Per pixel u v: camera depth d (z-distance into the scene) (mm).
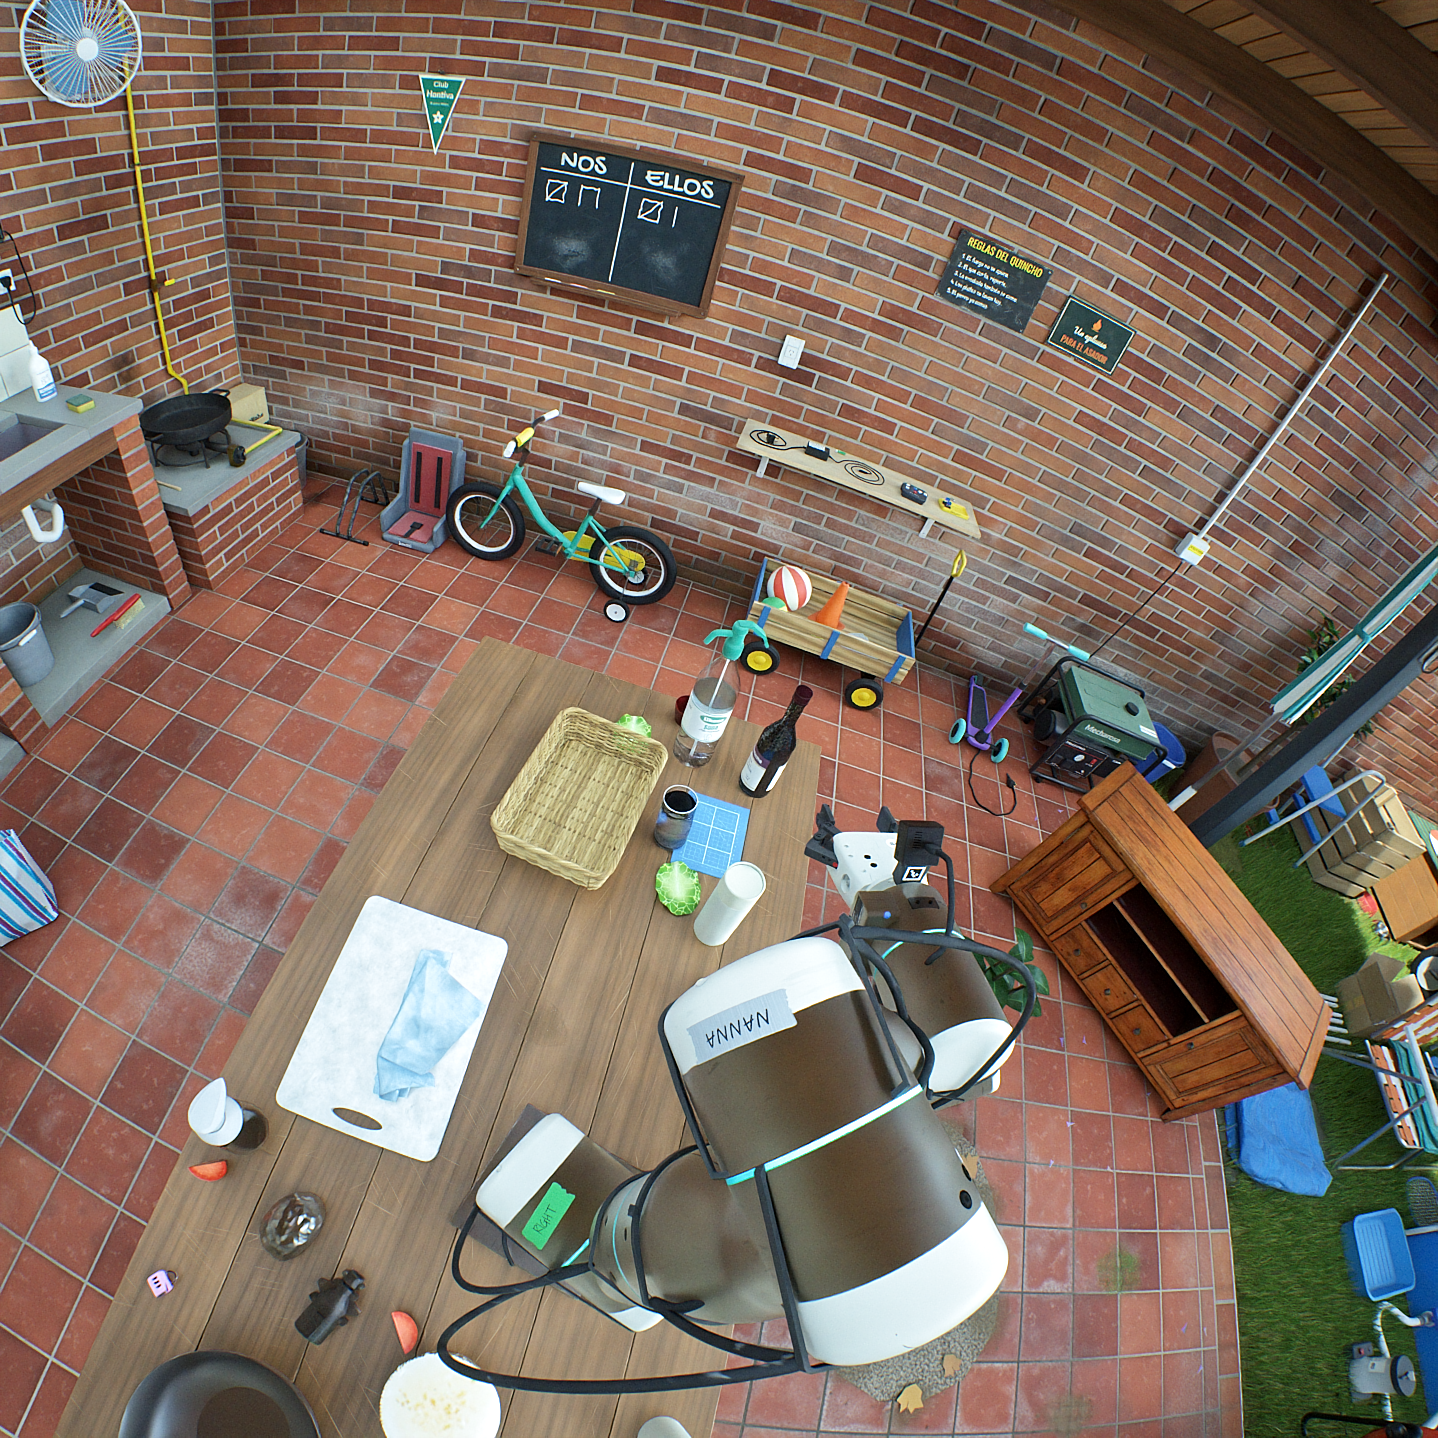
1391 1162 1745
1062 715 2740
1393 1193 1621
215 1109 624
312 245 2148
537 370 2464
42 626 1910
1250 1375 1176
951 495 2467
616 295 2118
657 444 2620
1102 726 2506
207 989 1436
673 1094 940
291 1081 793
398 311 2343
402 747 2106
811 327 2133
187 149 1697
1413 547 1919
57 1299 841
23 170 1164
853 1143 220
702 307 2141
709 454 2605
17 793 1564
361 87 1658
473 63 1587
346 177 1929
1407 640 1464
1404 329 1404
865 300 2015
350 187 1956
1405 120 682
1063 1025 1981
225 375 2551
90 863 1526
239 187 1958
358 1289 647
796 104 1578
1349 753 2761
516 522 2654
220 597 2328
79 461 1522
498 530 3024
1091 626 2738
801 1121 228
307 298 2333
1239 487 2045
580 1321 691
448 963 975
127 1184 1067
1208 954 1568
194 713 1959
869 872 675
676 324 2228
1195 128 1276
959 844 2418
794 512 2717
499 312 2298
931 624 2962
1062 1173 1622
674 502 2809
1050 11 1172
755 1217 226
